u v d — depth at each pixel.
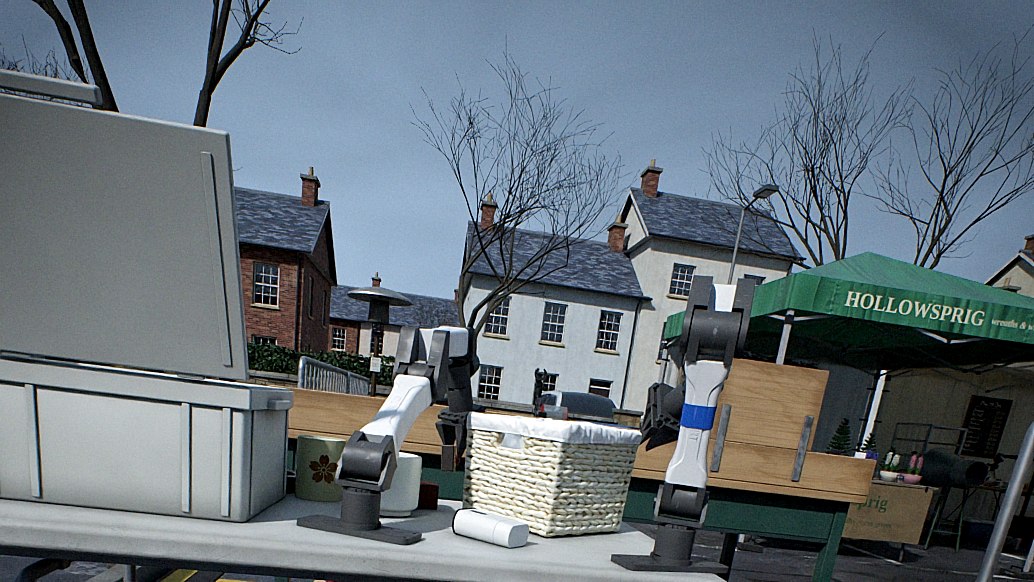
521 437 1.434
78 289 0.882
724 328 0.931
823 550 2.104
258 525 1.038
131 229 0.841
